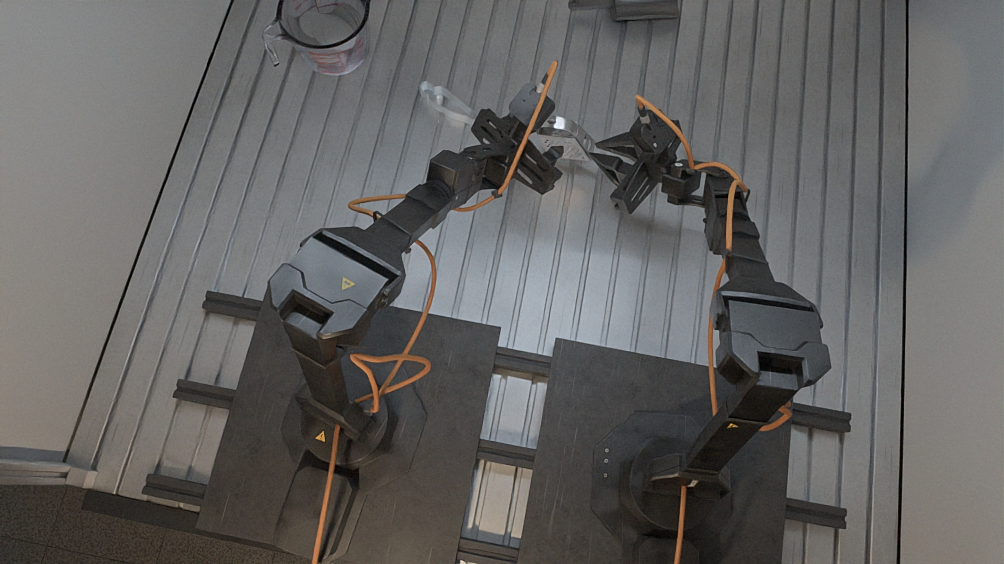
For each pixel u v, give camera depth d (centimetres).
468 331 106.3
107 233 103.6
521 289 113.6
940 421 98.2
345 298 63.1
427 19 127.1
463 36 127.6
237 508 98.0
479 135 99.6
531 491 99.6
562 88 123.5
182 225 114.2
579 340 110.0
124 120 102.5
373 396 79.1
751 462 101.5
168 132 115.1
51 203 90.3
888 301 113.1
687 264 114.2
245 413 101.9
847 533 102.3
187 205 115.3
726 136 121.4
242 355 108.1
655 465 85.4
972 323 95.2
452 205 81.7
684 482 83.8
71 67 89.1
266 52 125.3
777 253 115.2
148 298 110.5
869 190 119.0
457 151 119.3
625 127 121.4
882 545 101.9
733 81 124.7
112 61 97.1
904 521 102.1
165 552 178.4
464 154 88.0
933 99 115.9
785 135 121.7
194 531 100.6
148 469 102.7
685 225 116.3
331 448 92.8
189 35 115.7
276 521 97.6
